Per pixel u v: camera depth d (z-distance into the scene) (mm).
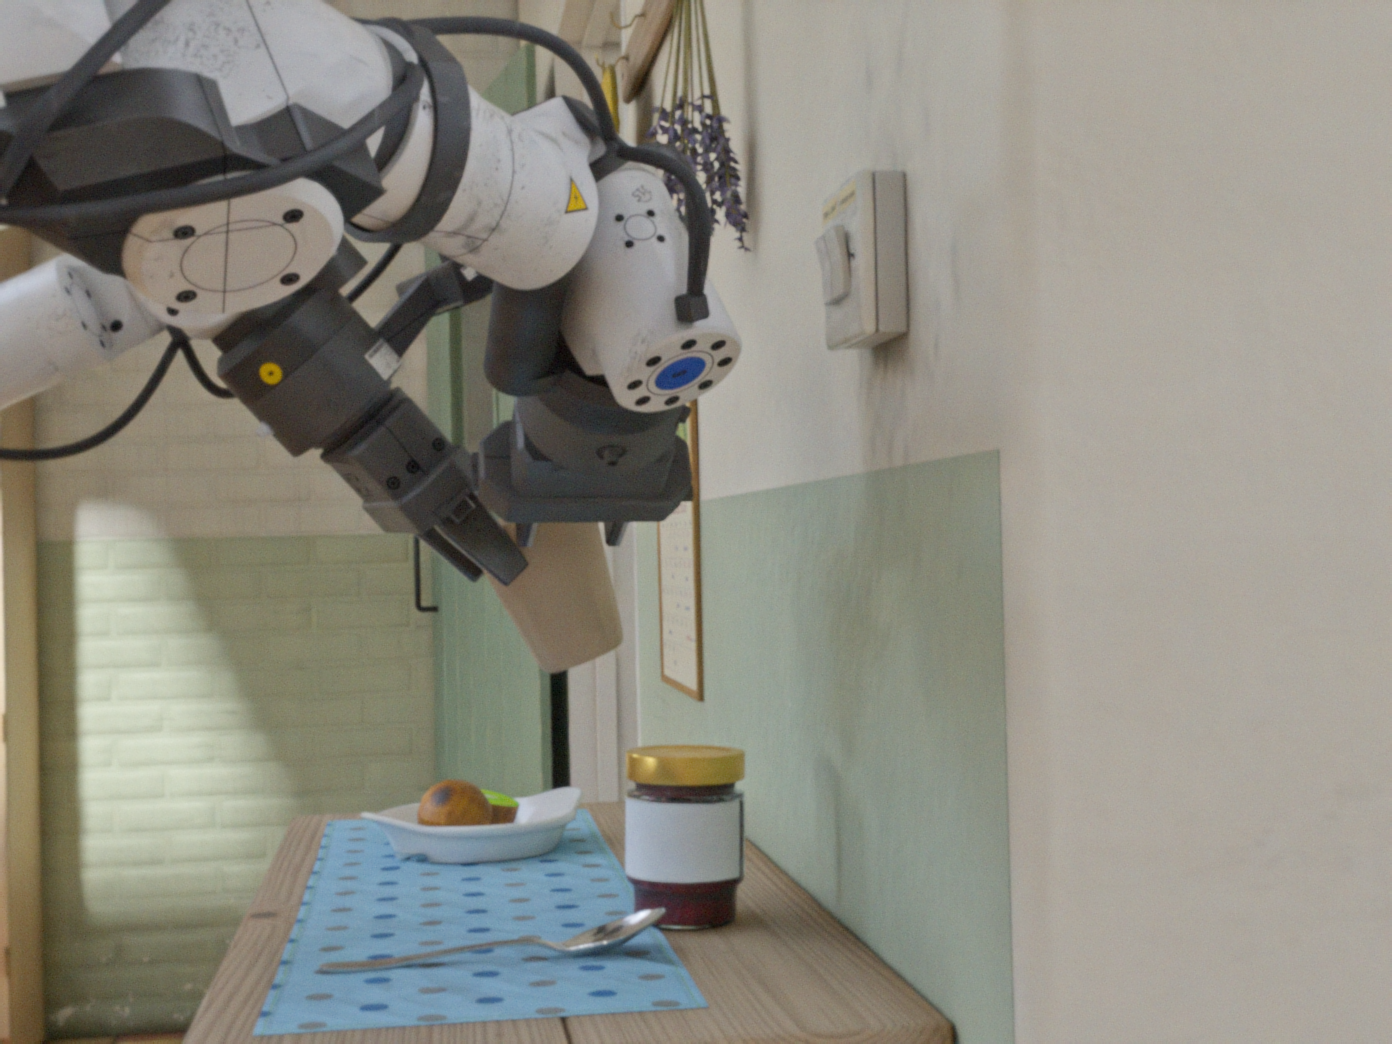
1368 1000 801
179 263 633
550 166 761
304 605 4233
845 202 960
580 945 1042
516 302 834
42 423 4153
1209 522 794
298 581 4232
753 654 1404
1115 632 787
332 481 4247
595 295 841
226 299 661
